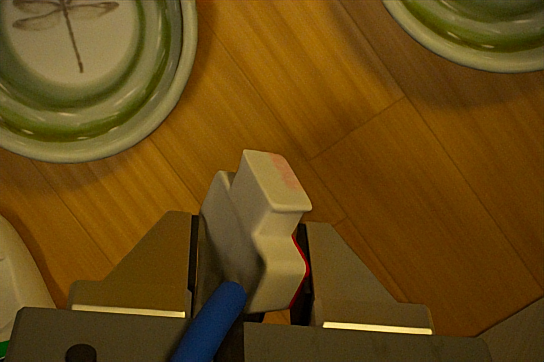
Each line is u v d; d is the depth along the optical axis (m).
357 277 0.265
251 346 0.224
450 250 0.381
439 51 0.340
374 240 0.383
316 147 0.377
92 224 0.395
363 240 0.384
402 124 0.371
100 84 0.371
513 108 0.365
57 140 0.369
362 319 0.244
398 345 0.229
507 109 0.365
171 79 0.354
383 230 0.382
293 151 0.378
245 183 0.267
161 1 0.357
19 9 0.367
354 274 0.266
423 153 0.373
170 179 0.386
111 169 0.388
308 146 0.377
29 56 0.371
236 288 0.230
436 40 0.339
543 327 1.291
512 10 0.347
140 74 0.366
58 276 0.402
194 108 0.378
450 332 0.389
